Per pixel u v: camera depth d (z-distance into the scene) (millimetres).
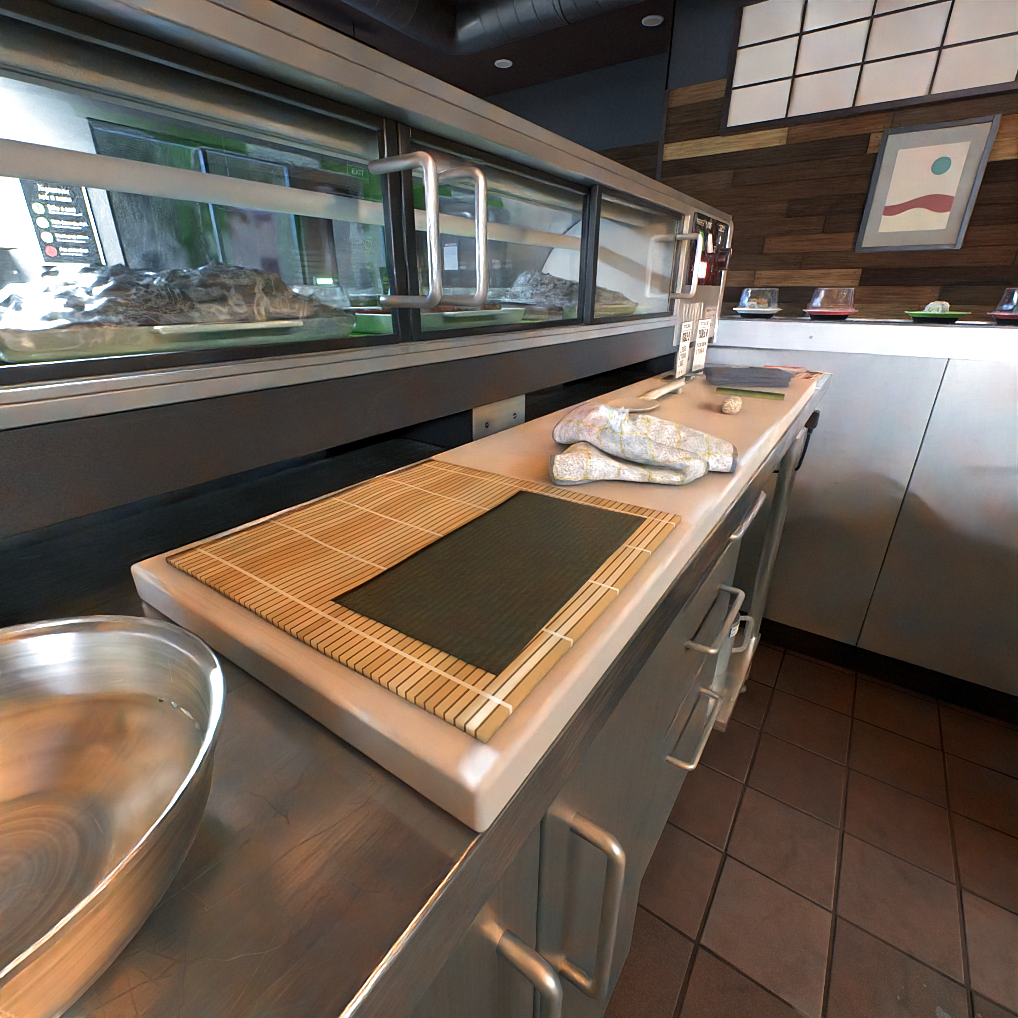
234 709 237
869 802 1234
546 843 368
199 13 275
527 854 340
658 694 577
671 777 975
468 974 303
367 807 192
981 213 2779
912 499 1388
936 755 1360
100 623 202
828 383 1188
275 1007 139
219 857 175
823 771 1315
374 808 192
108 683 204
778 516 1347
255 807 192
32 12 245
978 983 912
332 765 209
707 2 3156
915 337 1271
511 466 487
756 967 933
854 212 3073
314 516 367
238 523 427
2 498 256
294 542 329
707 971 928
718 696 1006
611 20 3836
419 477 443
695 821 1190
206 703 178
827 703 1532
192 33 278
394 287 461
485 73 4774
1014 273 2779
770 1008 880
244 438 351
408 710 204
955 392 1269
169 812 126
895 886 1061
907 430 1347
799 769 1320
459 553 316
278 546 323
